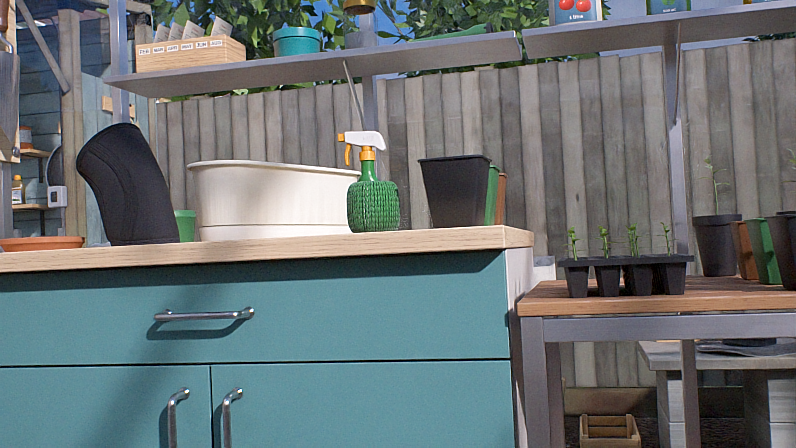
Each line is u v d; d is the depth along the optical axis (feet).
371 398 3.448
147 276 3.721
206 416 3.633
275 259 3.439
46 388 3.838
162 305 3.699
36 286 3.864
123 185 3.796
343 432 3.475
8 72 4.417
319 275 3.518
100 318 3.776
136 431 3.716
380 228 3.510
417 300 3.409
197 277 3.659
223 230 4.103
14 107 4.466
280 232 4.358
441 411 3.373
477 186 3.348
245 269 3.603
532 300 3.338
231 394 3.510
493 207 3.890
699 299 3.075
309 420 3.513
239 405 3.595
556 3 4.823
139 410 3.715
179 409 3.666
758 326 3.035
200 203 4.148
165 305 3.695
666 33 4.745
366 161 5.182
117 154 3.838
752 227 3.671
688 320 3.095
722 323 3.066
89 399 3.780
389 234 3.310
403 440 3.410
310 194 4.560
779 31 4.827
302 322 3.532
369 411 3.449
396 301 3.431
